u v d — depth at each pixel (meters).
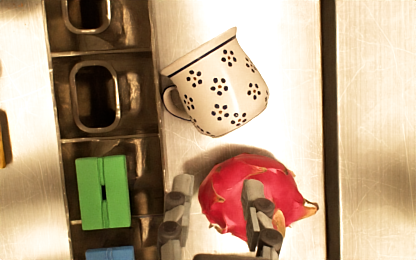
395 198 0.461
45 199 0.437
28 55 0.417
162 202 0.421
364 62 0.438
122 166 0.325
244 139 0.442
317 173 0.452
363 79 0.441
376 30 0.435
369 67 0.439
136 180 0.437
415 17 0.435
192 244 0.454
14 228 0.440
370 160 0.453
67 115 0.397
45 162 0.432
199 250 0.455
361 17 0.432
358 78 0.440
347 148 0.450
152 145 0.433
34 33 0.414
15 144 0.428
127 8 0.413
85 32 0.317
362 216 0.462
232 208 0.365
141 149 0.432
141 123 0.429
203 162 0.442
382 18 0.433
